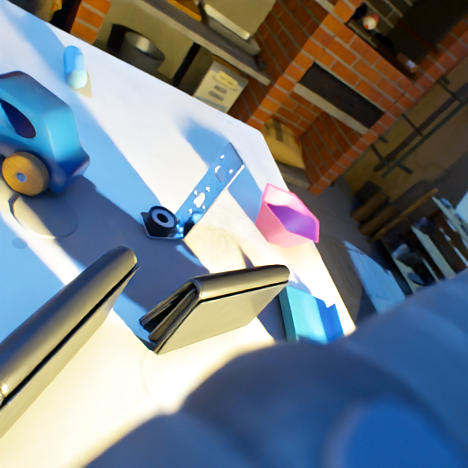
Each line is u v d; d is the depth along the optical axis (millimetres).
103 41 2157
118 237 325
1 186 290
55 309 176
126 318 278
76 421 216
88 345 249
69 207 313
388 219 2620
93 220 321
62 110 289
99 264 208
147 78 567
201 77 2011
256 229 468
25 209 287
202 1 2110
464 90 2667
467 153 2534
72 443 208
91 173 358
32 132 289
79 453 207
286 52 1964
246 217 472
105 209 338
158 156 445
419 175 2772
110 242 316
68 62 432
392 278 2494
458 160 2570
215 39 1844
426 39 2124
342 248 2348
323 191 2807
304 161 2707
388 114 2261
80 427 215
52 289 259
